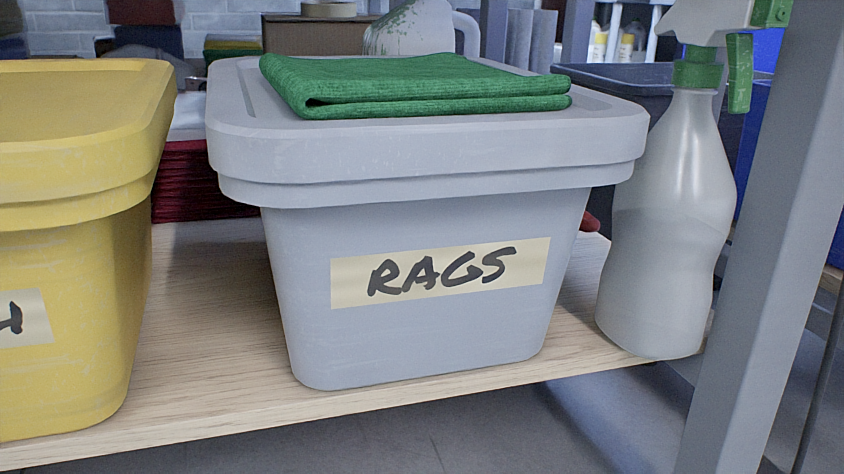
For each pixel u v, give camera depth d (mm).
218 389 452
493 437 731
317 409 447
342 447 709
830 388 835
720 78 441
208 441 712
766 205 462
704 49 435
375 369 450
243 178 338
